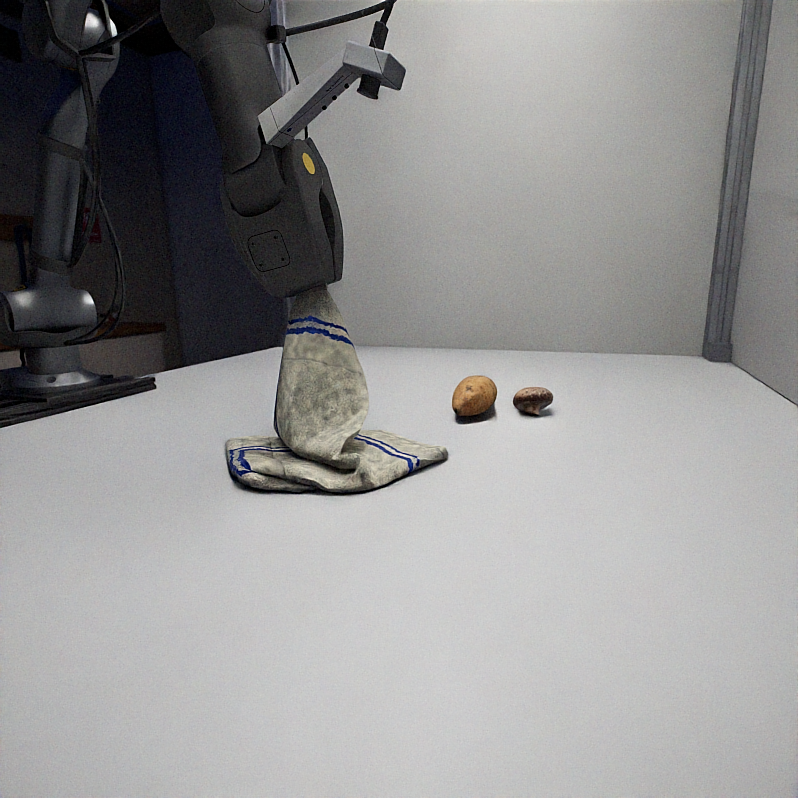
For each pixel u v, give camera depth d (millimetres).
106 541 351
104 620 269
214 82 431
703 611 269
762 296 867
